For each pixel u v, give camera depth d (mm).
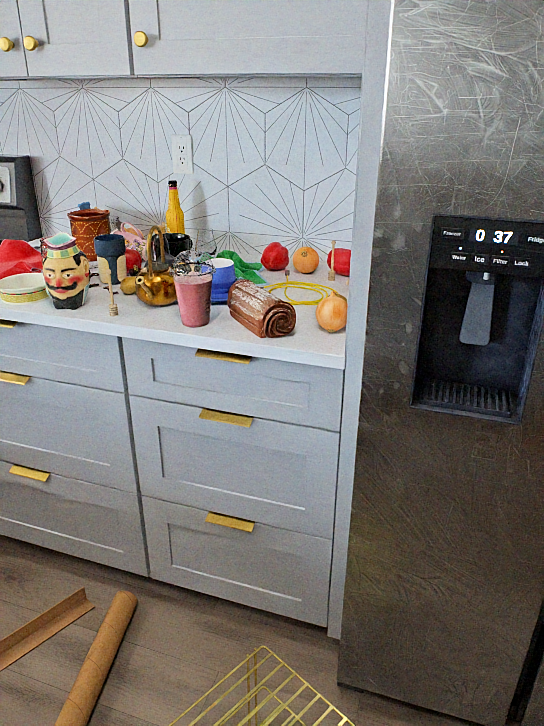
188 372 1292
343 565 1346
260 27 1220
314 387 1194
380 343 969
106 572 1798
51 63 1400
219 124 1658
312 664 1511
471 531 1065
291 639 1581
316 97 1542
